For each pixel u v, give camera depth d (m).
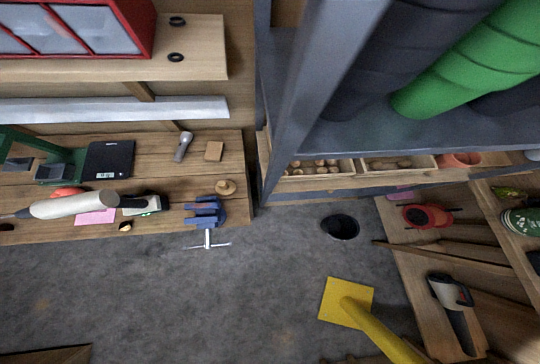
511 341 1.027
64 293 1.228
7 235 0.556
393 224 1.328
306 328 1.246
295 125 0.167
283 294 1.309
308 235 1.469
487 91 0.215
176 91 0.549
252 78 0.521
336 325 1.263
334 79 0.113
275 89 0.296
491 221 0.697
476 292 1.140
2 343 1.118
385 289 1.364
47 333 1.148
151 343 1.164
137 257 1.333
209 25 0.312
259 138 0.717
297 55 0.108
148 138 0.707
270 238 1.442
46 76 0.261
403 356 0.758
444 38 0.135
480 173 0.678
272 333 1.224
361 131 0.276
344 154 0.267
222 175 0.672
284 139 0.196
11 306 1.185
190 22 0.312
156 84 0.516
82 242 1.345
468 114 0.304
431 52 0.147
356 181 0.677
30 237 0.558
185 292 1.275
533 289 0.607
